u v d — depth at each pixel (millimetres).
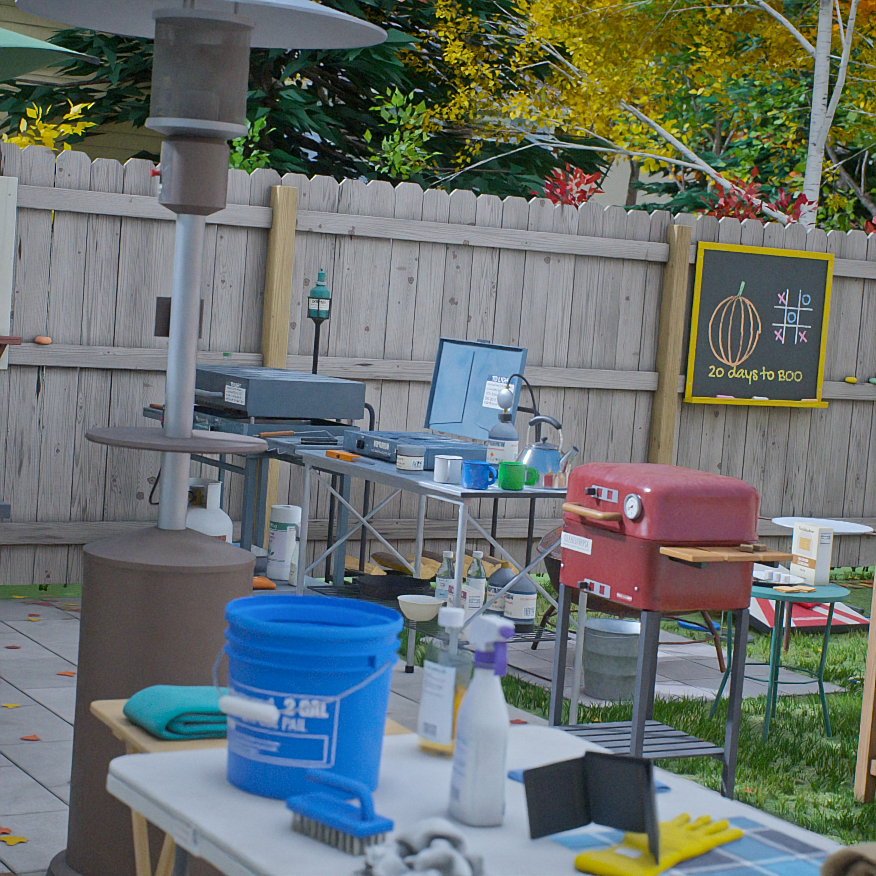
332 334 8515
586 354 9248
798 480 10046
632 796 2383
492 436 6154
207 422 7252
